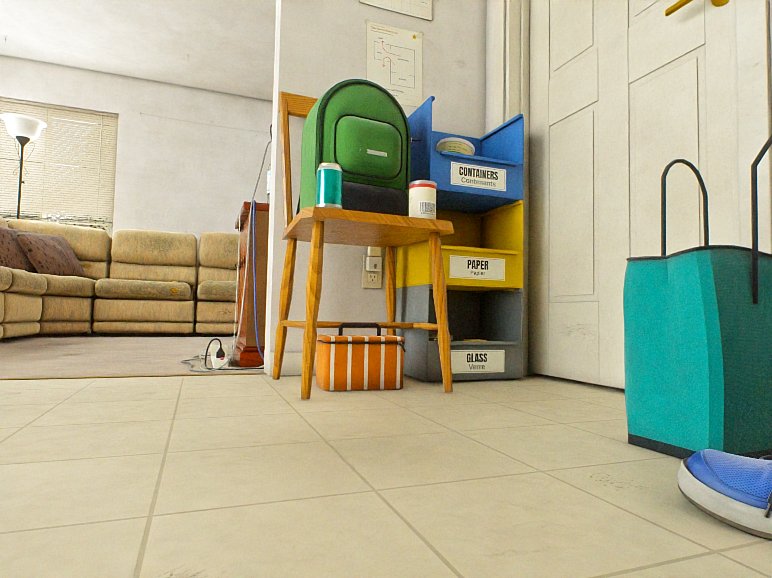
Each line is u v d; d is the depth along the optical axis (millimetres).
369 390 1298
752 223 716
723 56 1114
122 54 4296
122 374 1524
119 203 4626
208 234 4597
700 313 683
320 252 1177
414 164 1605
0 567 373
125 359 1999
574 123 1557
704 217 895
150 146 4743
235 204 5004
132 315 3743
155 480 572
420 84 1799
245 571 374
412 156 1623
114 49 4217
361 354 1289
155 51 4236
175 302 3868
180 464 634
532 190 1742
